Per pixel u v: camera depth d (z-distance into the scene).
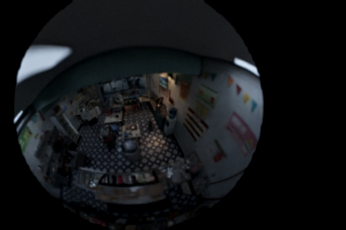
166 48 0.757
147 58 0.829
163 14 0.117
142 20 0.188
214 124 0.836
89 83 0.879
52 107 1.660
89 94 4.726
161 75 2.984
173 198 0.668
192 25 0.130
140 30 0.313
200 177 0.641
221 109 0.669
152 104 4.268
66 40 0.129
